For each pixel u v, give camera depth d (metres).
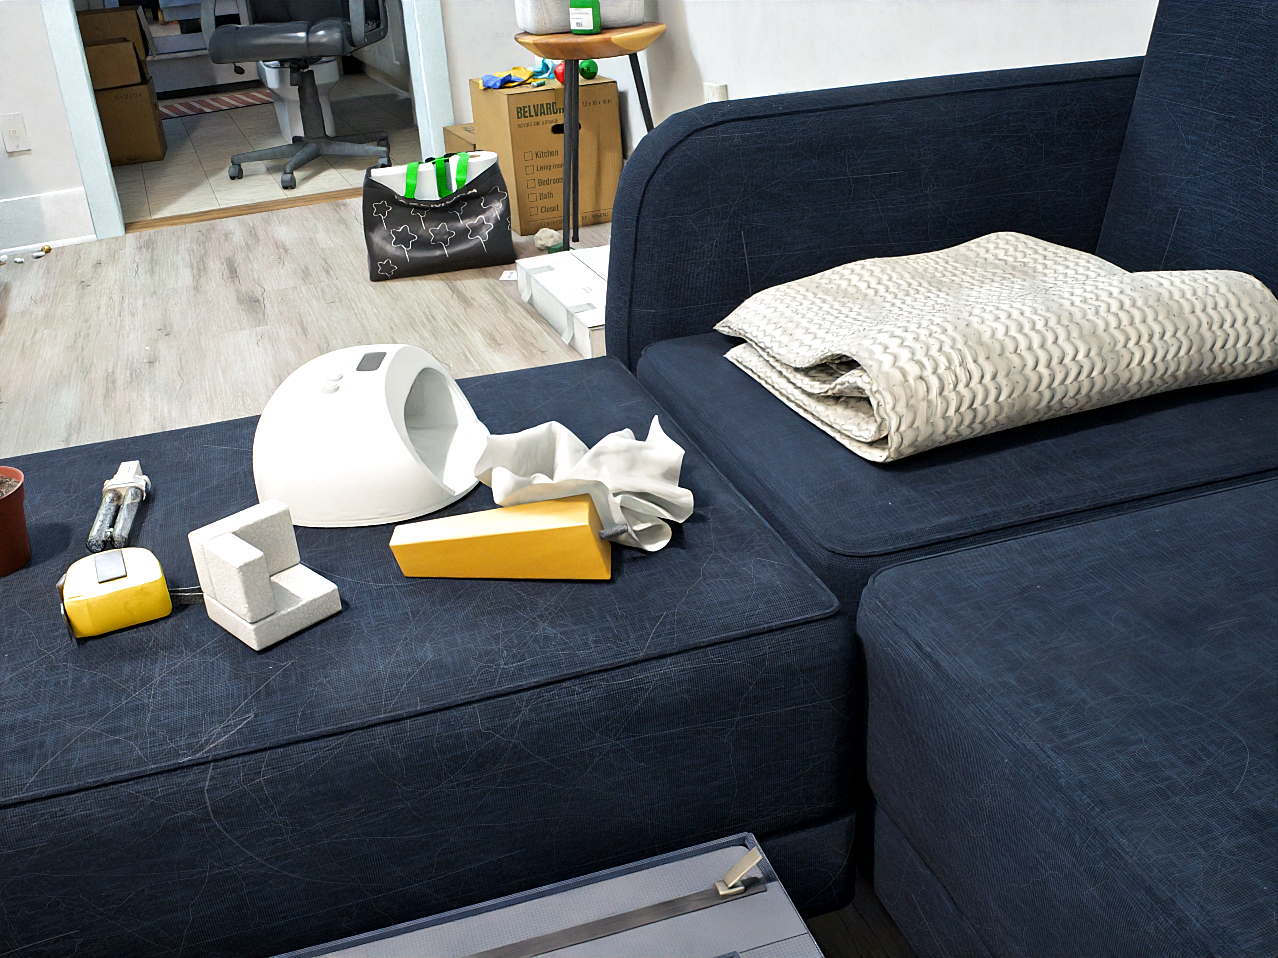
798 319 1.220
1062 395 1.053
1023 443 1.074
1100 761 0.697
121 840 0.752
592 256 2.978
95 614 0.854
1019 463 1.041
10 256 3.750
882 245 1.440
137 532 1.009
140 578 0.866
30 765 0.749
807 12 2.482
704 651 0.844
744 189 1.362
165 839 0.761
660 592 0.881
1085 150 1.473
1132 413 1.117
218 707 0.788
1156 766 0.688
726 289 1.405
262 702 0.791
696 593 0.878
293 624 0.845
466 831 0.827
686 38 3.039
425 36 4.006
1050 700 0.750
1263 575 0.852
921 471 1.035
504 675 0.815
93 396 2.583
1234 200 1.288
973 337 1.032
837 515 0.983
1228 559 0.875
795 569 0.908
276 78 4.933
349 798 0.789
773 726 0.875
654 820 0.876
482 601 0.880
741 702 0.857
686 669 0.839
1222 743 0.698
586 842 0.864
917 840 0.864
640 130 3.453
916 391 1.006
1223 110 1.298
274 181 4.485
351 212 3.949
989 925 0.779
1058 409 1.063
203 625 0.870
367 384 1.003
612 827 0.866
